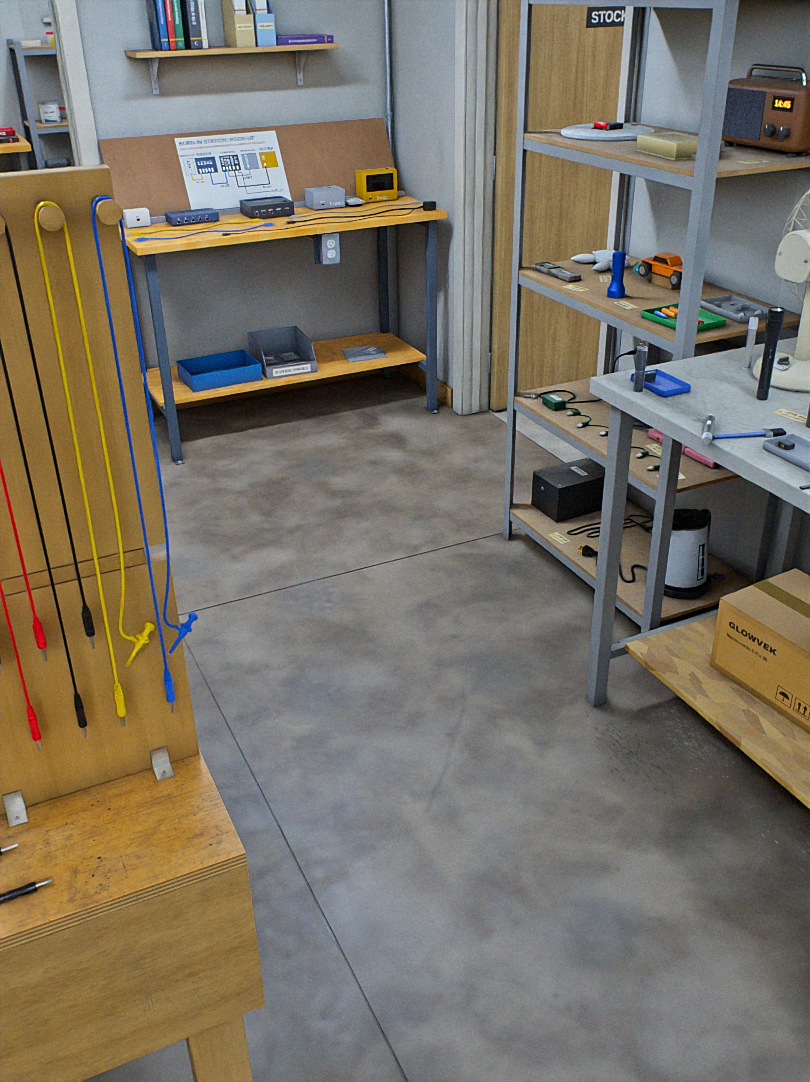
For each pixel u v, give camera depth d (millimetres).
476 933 2060
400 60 4252
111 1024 1144
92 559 1083
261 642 2973
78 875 1092
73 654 1122
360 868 2215
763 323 2534
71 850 1124
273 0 4018
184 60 3975
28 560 1051
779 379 2185
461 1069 1806
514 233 2996
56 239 927
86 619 1073
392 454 4117
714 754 2514
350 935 2061
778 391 2183
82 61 3815
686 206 2887
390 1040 1857
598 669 2624
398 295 4802
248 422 4440
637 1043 1843
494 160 3990
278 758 2531
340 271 4639
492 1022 1885
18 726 1132
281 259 4494
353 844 2276
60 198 913
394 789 2427
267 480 3926
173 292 4353
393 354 4523
